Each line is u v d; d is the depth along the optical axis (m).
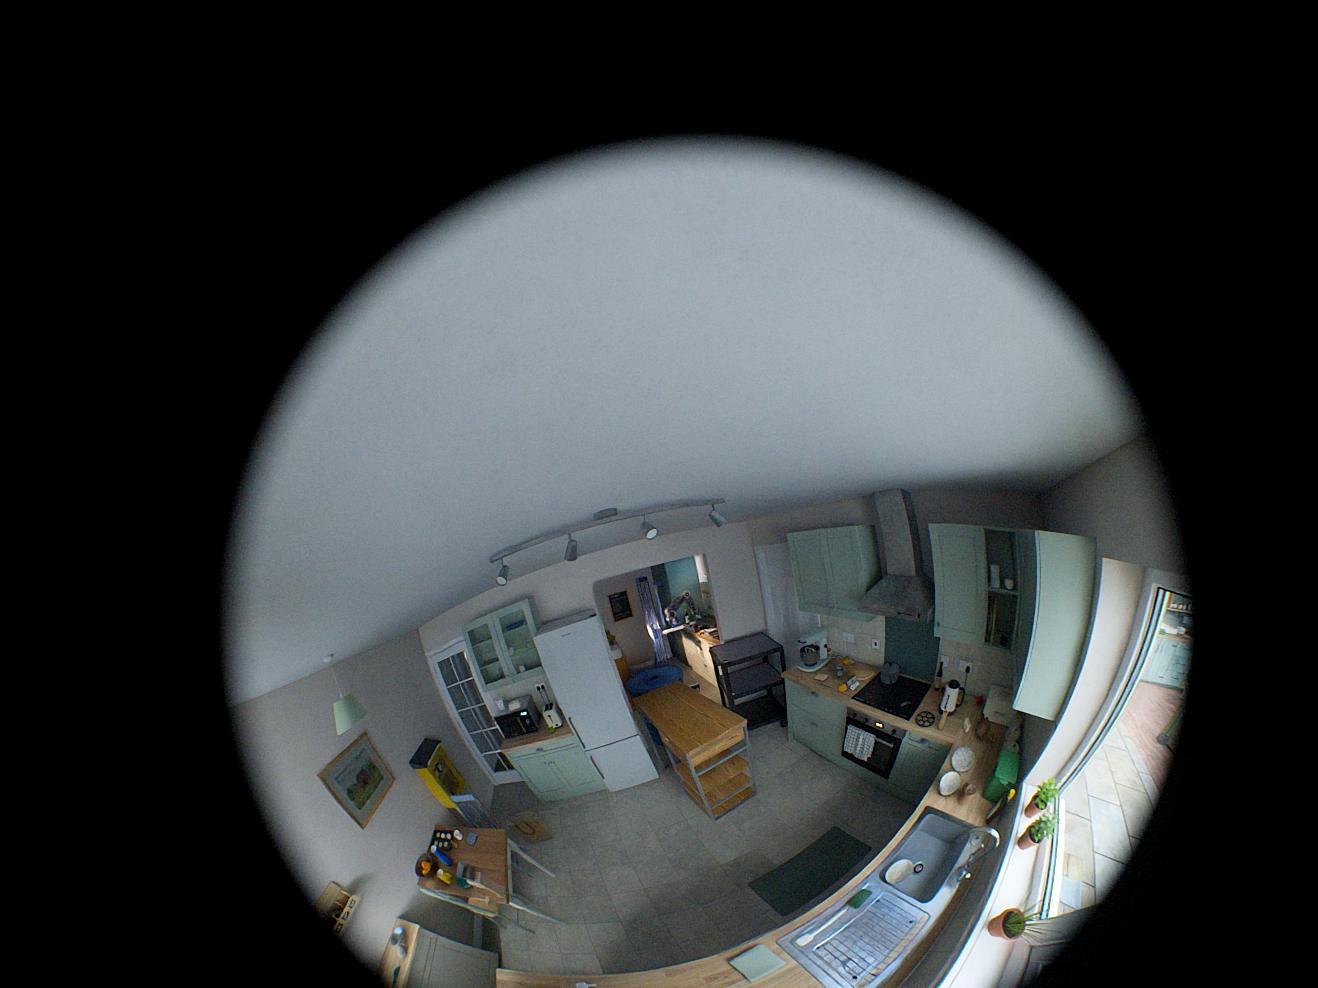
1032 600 0.272
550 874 0.959
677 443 0.501
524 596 2.305
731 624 3.383
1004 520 0.548
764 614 3.581
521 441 0.249
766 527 2.993
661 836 1.716
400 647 1.068
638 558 2.797
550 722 2.149
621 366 0.175
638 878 1.186
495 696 2.209
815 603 2.268
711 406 0.344
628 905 0.848
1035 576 0.220
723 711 1.994
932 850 0.359
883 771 1.459
